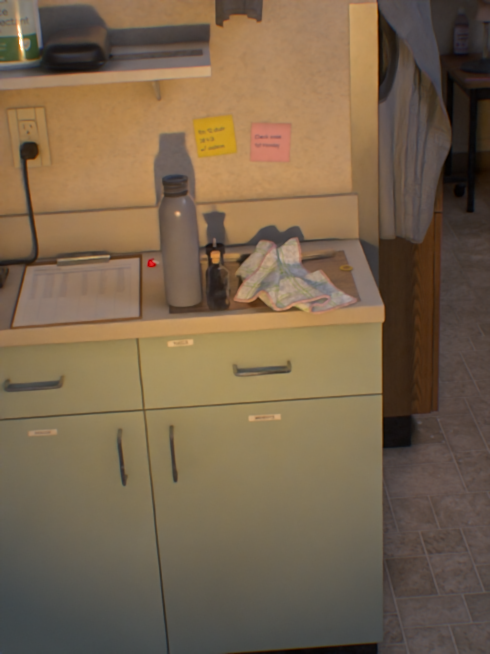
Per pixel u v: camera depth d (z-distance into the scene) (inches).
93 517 86.42
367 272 84.91
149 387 82.24
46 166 88.48
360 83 86.97
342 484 86.29
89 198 89.68
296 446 84.77
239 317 79.28
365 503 87.06
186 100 86.93
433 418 132.73
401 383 124.07
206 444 84.34
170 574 88.84
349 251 88.91
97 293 83.45
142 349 81.00
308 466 85.51
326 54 86.03
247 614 90.73
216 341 81.02
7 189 89.07
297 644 92.16
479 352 147.36
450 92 204.72
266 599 90.23
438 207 116.23
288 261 85.68
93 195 89.59
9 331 78.90
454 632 99.30
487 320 155.91
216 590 89.66
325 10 84.72
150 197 89.88
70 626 90.39
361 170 89.74
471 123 188.63
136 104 86.87
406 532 112.87
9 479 84.75
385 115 89.53
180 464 84.92
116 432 83.59
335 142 88.79
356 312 79.55
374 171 89.82
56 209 89.91
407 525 113.92
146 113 87.19
